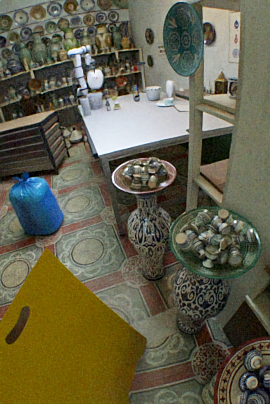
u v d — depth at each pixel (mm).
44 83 4039
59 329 651
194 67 668
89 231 2040
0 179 3237
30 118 2756
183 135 1466
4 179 3208
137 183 943
